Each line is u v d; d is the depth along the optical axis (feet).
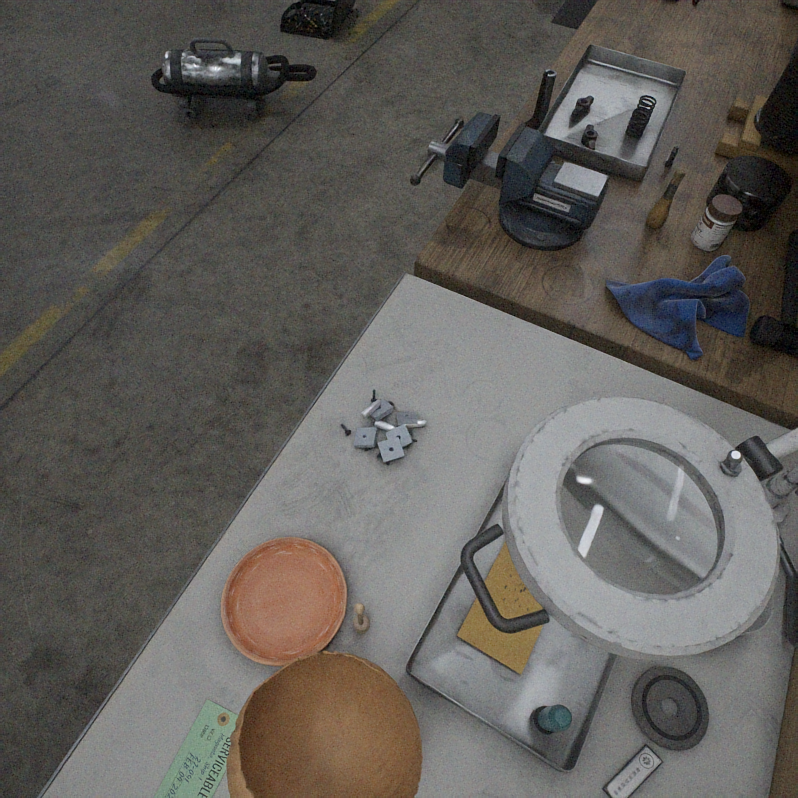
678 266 3.567
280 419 6.396
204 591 2.524
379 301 7.276
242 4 10.948
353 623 2.390
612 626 1.285
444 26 10.670
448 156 3.505
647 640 1.271
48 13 10.693
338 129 9.026
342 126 9.067
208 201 8.140
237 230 7.860
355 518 2.707
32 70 9.728
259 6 10.919
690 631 1.282
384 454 2.815
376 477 2.814
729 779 2.202
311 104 9.347
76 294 7.239
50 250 7.613
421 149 8.816
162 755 2.207
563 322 3.340
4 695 4.953
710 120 4.348
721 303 3.263
